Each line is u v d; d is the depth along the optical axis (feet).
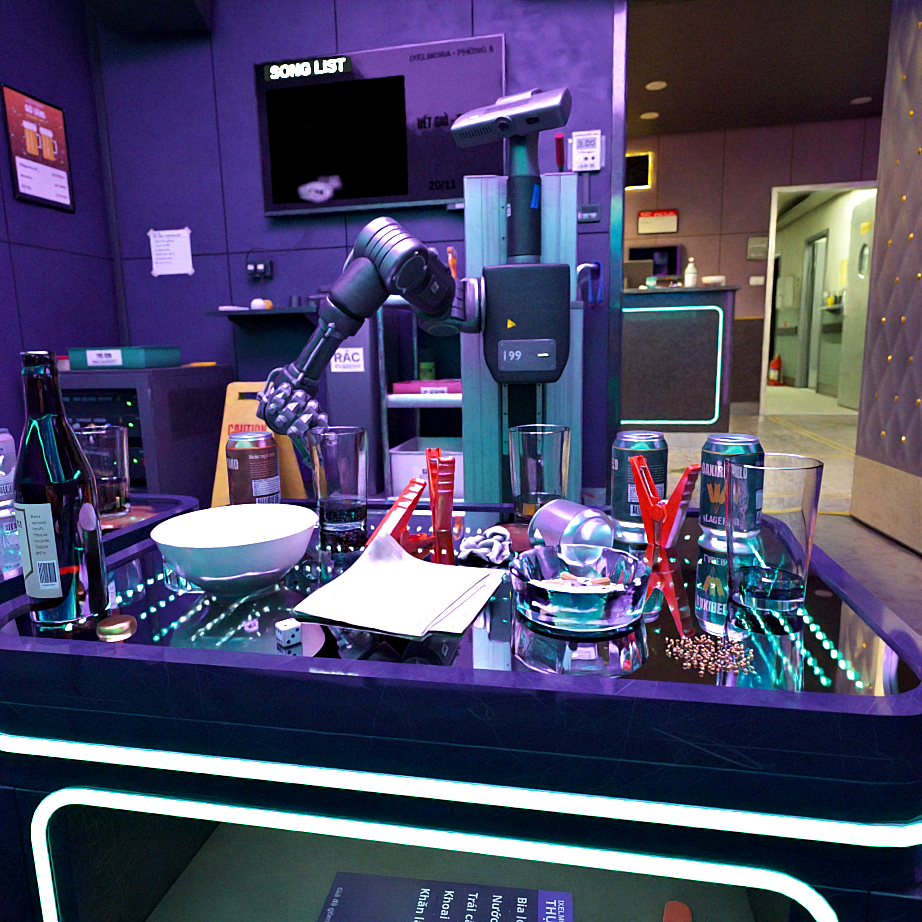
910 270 7.432
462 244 9.450
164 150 10.134
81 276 10.005
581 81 8.763
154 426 8.589
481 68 8.760
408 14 9.065
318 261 9.933
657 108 18.323
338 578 2.031
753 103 18.101
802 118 19.428
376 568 2.136
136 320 10.735
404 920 2.201
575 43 8.699
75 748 1.637
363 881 2.365
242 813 1.576
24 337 9.027
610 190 8.921
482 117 3.807
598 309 9.219
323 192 9.485
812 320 31.401
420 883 2.351
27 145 8.997
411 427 10.082
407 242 3.160
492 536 2.375
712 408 14.979
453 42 8.776
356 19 9.218
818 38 14.257
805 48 14.735
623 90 8.642
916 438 7.315
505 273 3.877
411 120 9.060
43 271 9.320
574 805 1.411
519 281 3.874
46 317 9.382
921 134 7.229
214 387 9.906
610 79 8.687
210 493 9.845
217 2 9.576
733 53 14.910
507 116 3.697
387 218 3.245
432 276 3.475
